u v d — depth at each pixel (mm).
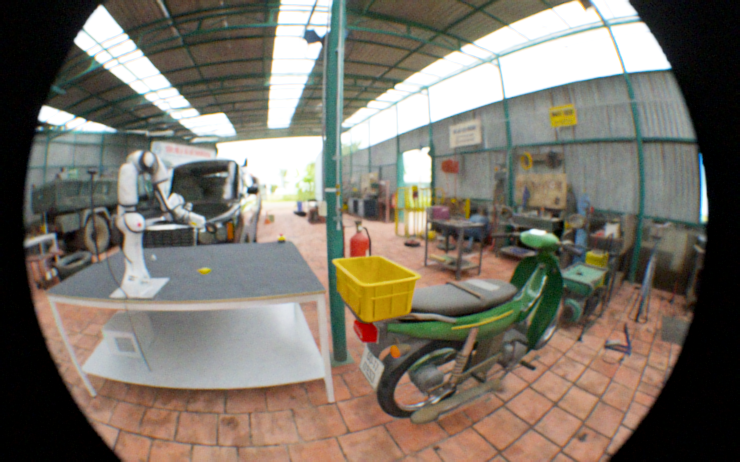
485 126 5383
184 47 3185
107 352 898
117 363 857
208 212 2376
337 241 1607
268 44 4168
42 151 2447
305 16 3377
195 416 922
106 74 2606
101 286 817
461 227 3322
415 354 1008
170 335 1397
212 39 3369
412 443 935
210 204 2698
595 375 1009
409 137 8682
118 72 2858
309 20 2808
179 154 10324
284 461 779
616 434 427
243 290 1102
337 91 1442
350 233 7464
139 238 886
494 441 831
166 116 6915
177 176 3966
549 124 3743
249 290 1109
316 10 3061
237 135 12796
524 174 4305
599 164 2851
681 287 1227
